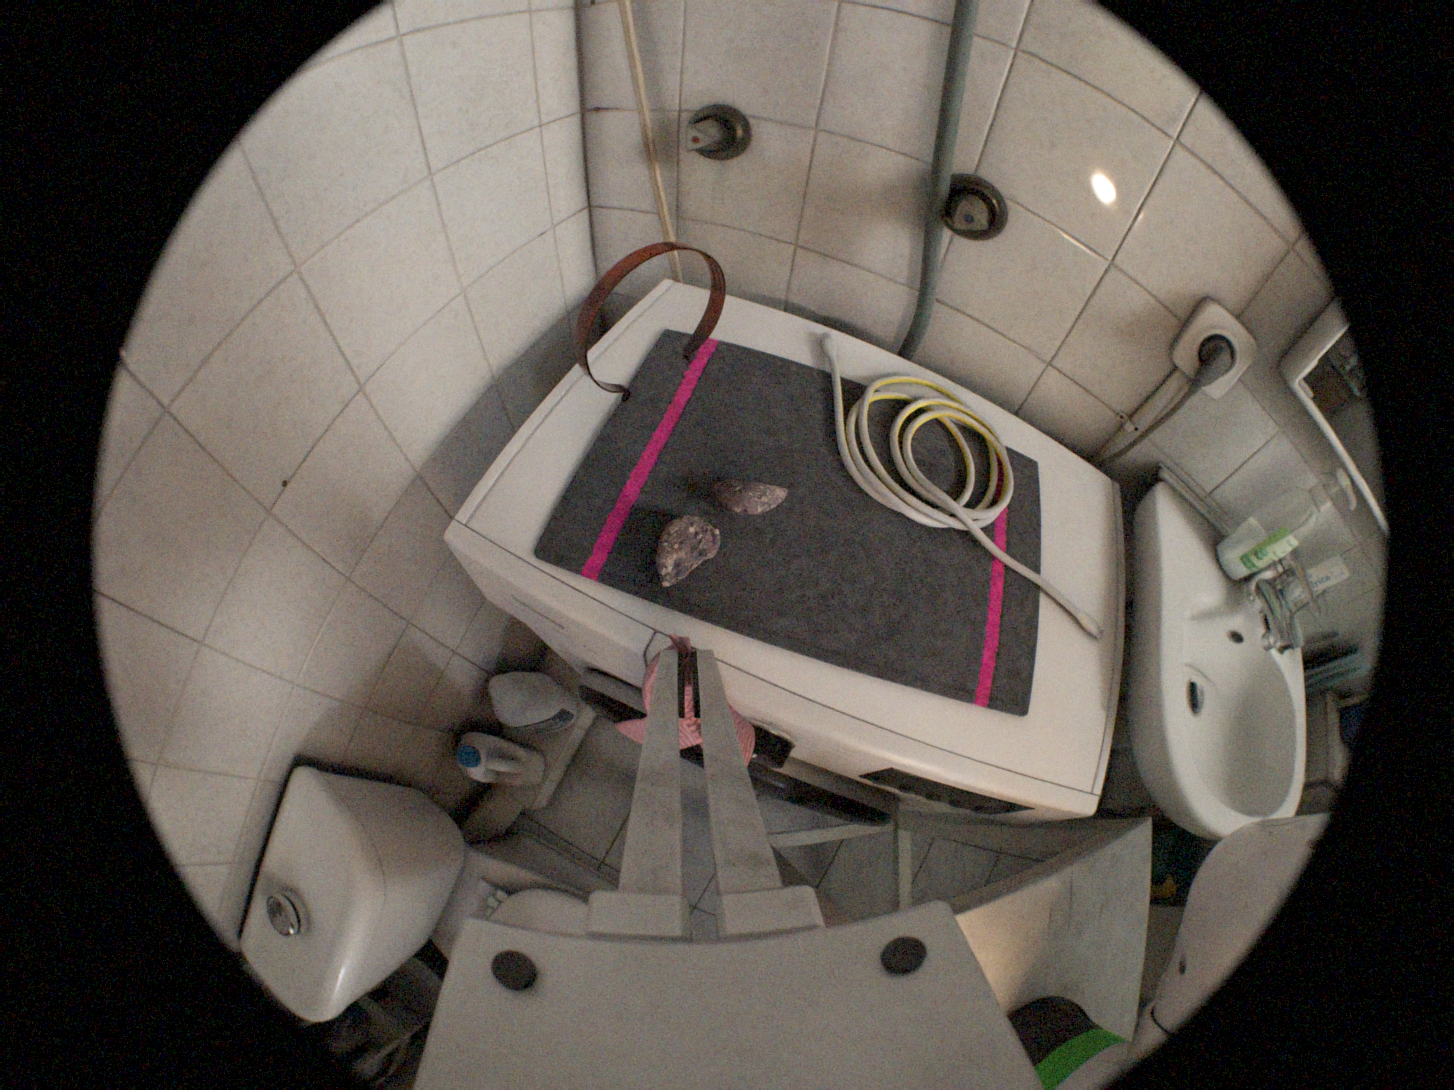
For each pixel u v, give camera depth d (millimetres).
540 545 326
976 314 403
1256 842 88
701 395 398
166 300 83
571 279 542
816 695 300
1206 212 152
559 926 508
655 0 196
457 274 360
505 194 344
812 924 57
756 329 452
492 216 350
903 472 372
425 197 258
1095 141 176
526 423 380
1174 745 244
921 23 161
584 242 517
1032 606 335
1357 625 221
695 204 433
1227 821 201
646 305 462
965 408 407
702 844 958
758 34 219
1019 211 280
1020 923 223
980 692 302
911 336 441
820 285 471
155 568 131
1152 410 345
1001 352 423
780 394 406
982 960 210
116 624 94
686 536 312
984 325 410
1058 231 272
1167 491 375
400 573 479
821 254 435
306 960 187
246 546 231
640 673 356
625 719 472
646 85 297
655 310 458
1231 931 66
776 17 197
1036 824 423
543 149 341
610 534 335
